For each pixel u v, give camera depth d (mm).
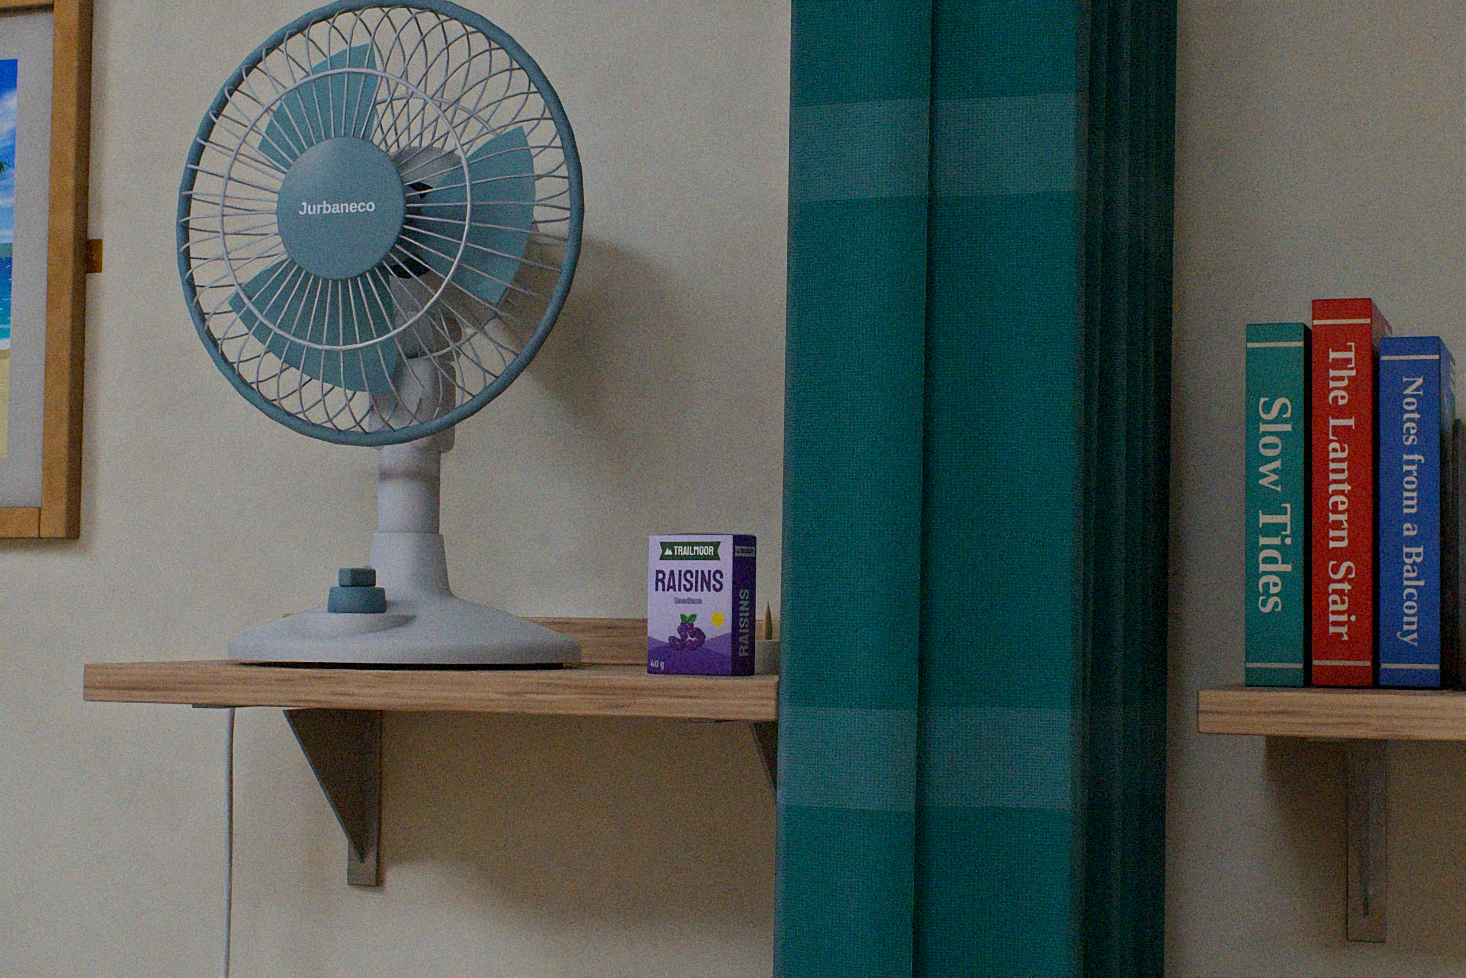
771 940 1548
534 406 1622
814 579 1171
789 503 1182
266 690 1404
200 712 1695
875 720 1151
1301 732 1208
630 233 1605
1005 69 1174
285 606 1677
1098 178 1241
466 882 1621
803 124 1194
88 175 1746
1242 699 1218
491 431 1631
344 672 1387
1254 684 1285
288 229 1432
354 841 1628
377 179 1413
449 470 1640
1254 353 1293
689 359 1586
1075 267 1161
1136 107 1313
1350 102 1453
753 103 1580
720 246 1583
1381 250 1443
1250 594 1288
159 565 1712
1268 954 1444
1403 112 1443
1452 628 1346
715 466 1576
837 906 1151
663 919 1573
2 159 1763
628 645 1575
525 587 1617
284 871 1667
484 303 1398
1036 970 1146
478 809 1621
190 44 1725
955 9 1182
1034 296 1164
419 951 1630
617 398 1602
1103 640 1262
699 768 1570
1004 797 1154
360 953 1644
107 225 1740
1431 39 1439
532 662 1431
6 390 1752
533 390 1622
